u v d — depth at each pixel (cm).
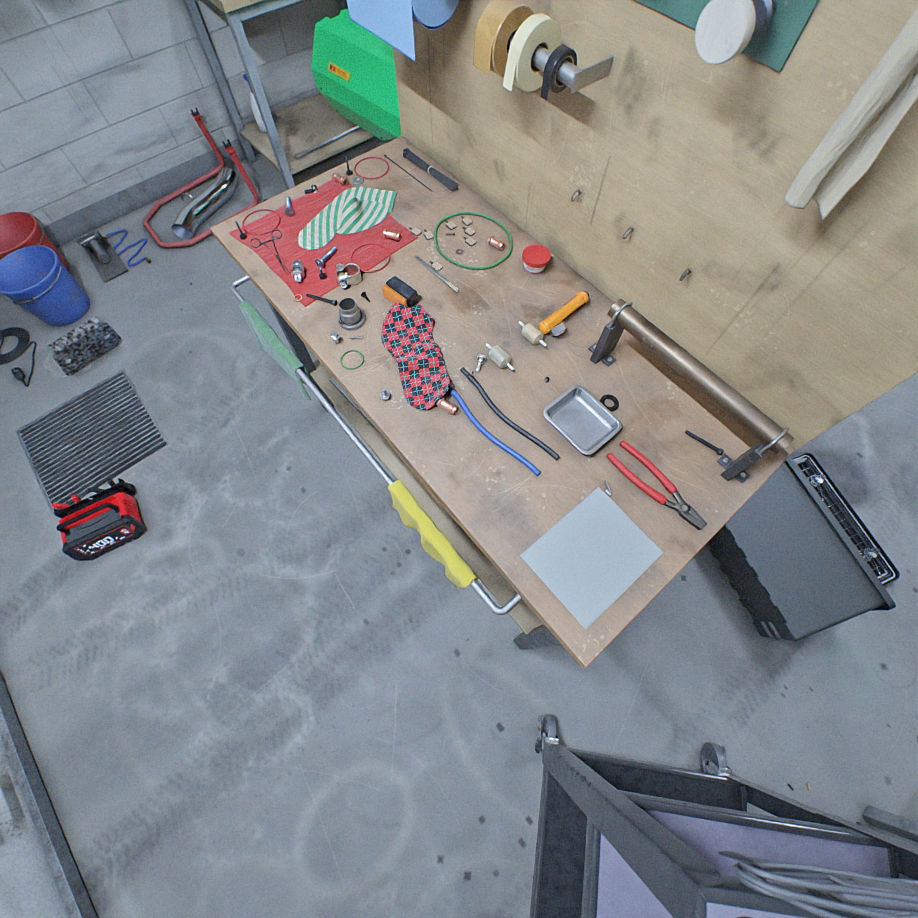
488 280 105.0
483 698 148.5
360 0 85.8
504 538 79.7
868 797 137.1
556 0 71.8
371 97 183.2
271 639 155.2
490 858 130.7
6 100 182.6
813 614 132.6
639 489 83.8
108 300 217.7
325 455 184.4
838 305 66.5
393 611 159.6
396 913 125.1
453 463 85.6
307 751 141.6
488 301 102.3
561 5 71.7
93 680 148.8
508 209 111.6
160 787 136.7
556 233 103.8
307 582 163.4
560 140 87.7
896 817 125.9
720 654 154.7
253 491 177.6
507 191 108.1
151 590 161.4
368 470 181.9
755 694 149.5
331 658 153.0
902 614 160.4
